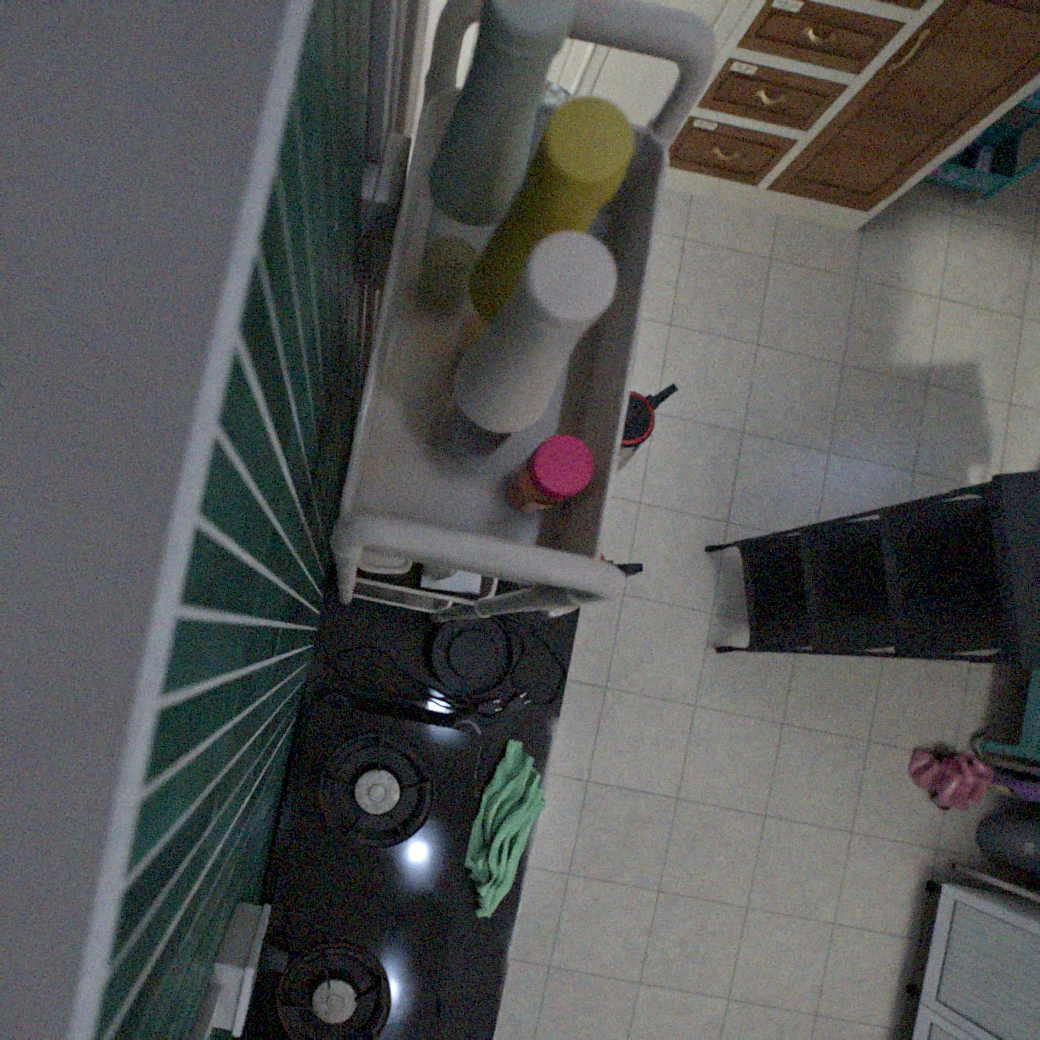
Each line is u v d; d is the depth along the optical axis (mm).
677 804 1921
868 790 1924
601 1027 1902
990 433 1956
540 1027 1902
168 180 125
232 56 146
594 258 246
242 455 224
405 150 449
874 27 1376
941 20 1331
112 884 172
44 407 98
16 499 96
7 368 86
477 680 1016
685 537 1943
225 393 185
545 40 255
